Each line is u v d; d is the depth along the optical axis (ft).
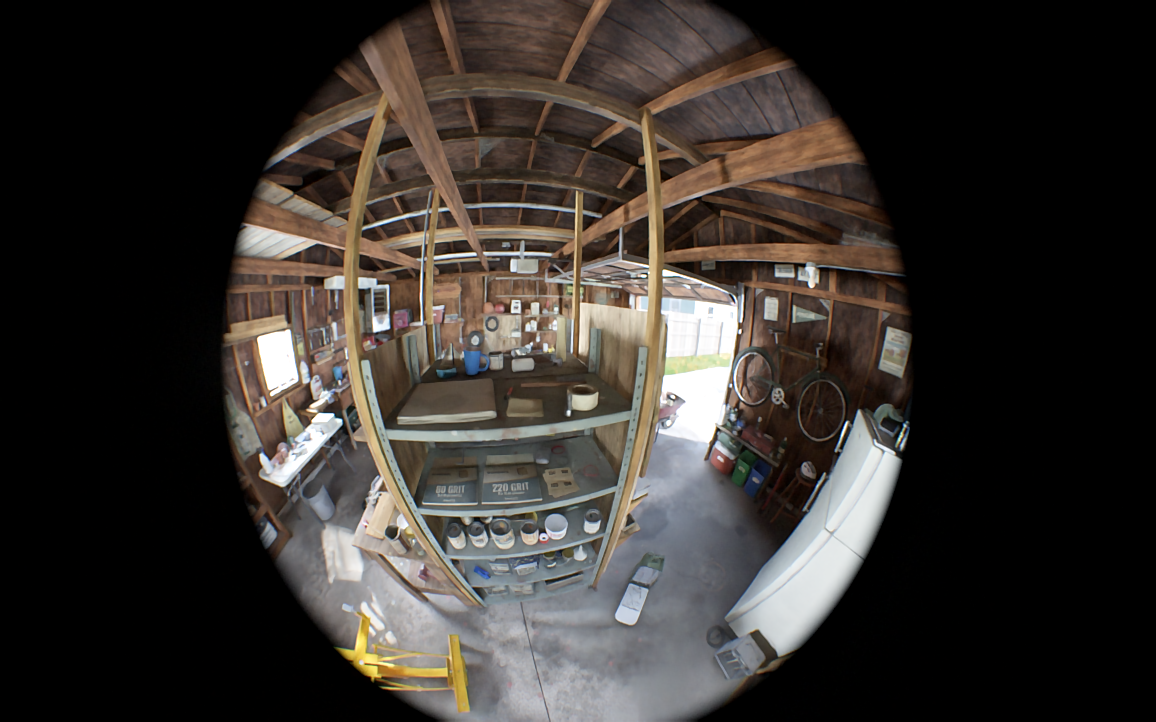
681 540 4.576
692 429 10.845
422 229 7.941
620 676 1.209
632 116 1.494
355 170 2.847
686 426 11.224
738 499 5.343
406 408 1.737
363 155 0.698
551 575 2.874
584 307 4.141
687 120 2.309
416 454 2.491
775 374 5.716
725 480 6.556
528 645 1.954
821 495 1.440
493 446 3.228
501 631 2.176
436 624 1.796
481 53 1.067
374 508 2.274
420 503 1.785
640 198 3.555
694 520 5.184
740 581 2.409
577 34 0.869
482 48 0.967
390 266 9.899
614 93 2.233
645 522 5.596
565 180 3.492
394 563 2.759
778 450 4.760
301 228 1.183
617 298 17.603
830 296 2.760
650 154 1.586
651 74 1.406
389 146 2.839
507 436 1.862
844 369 2.437
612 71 1.584
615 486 2.519
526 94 1.170
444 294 12.490
